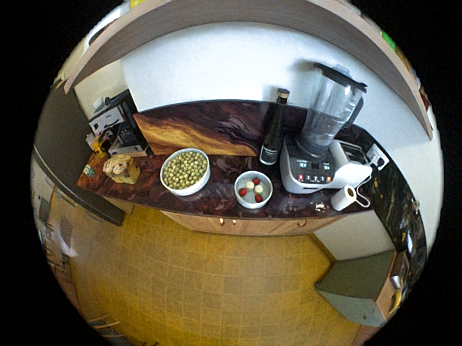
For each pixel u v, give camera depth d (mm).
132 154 580
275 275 990
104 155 631
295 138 397
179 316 686
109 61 120
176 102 385
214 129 471
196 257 1092
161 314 653
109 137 638
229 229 917
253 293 895
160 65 254
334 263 956
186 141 526
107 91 446
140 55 198
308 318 633
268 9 70
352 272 554
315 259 1038
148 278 888
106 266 803
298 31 156
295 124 420
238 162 567
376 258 404
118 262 899
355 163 339
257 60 263
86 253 764
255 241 1194
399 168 241
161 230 1219
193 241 1182
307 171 371
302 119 397
